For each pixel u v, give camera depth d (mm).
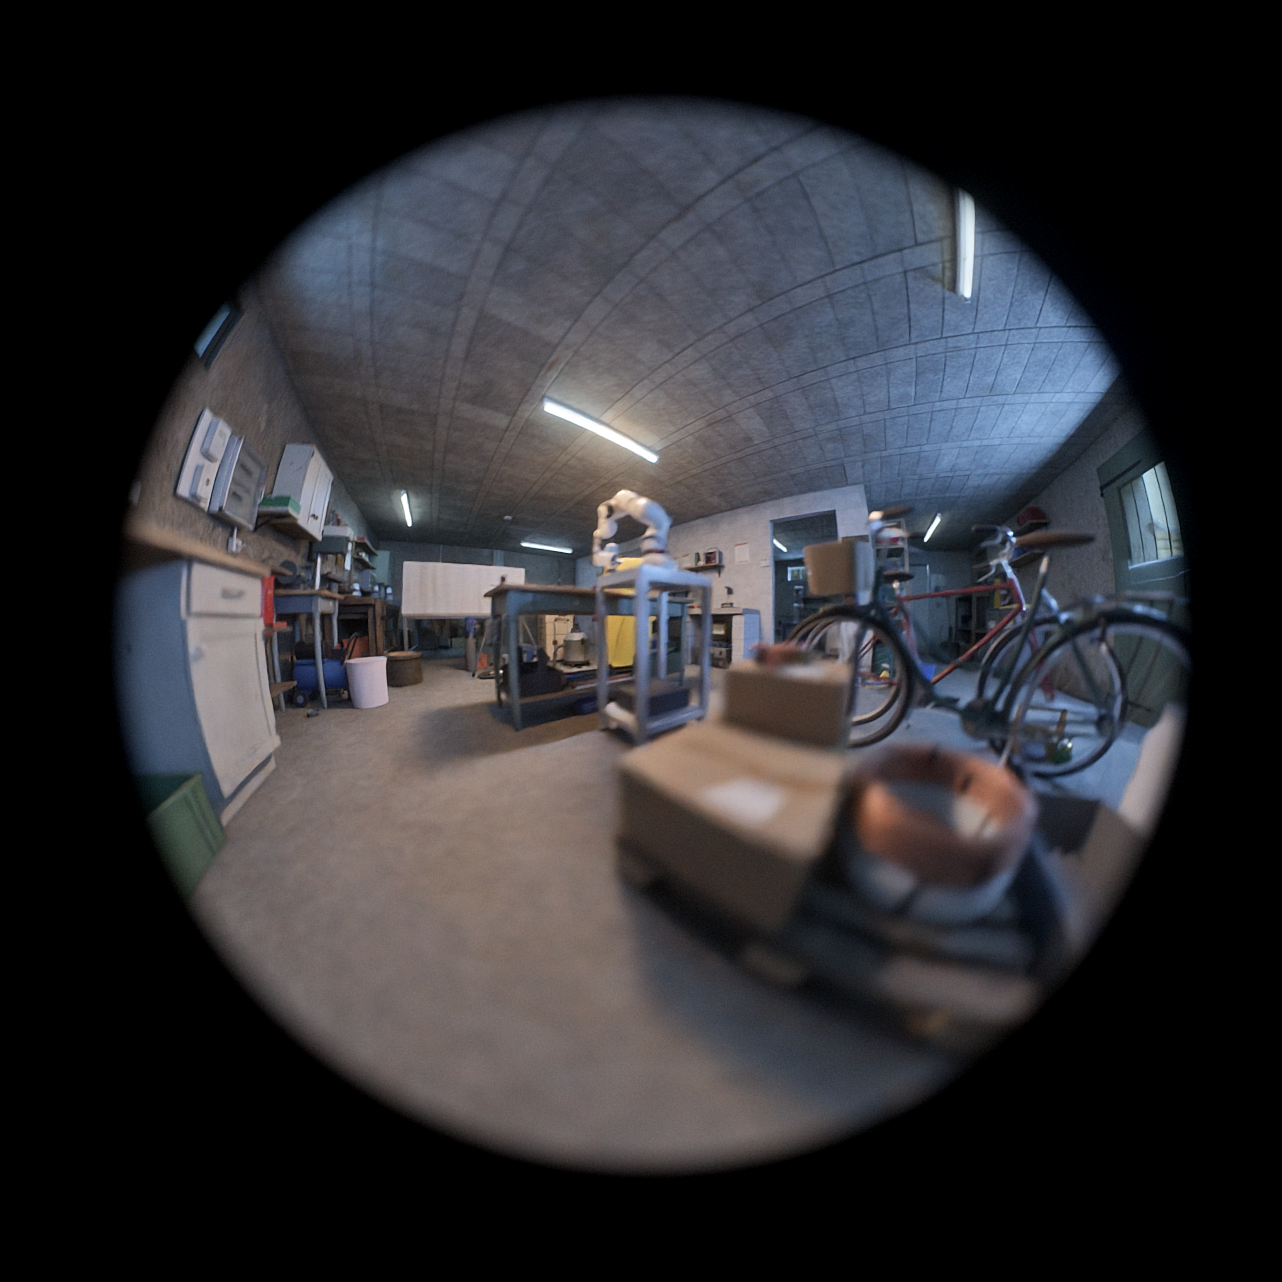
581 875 466
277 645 771
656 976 238
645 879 426
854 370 926
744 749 495
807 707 504
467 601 2957
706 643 1312
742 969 238
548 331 860
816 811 283
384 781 620
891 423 1242
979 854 133
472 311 610
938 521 2493
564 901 387
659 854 397
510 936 279
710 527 3806
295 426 586
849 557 793
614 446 2098
